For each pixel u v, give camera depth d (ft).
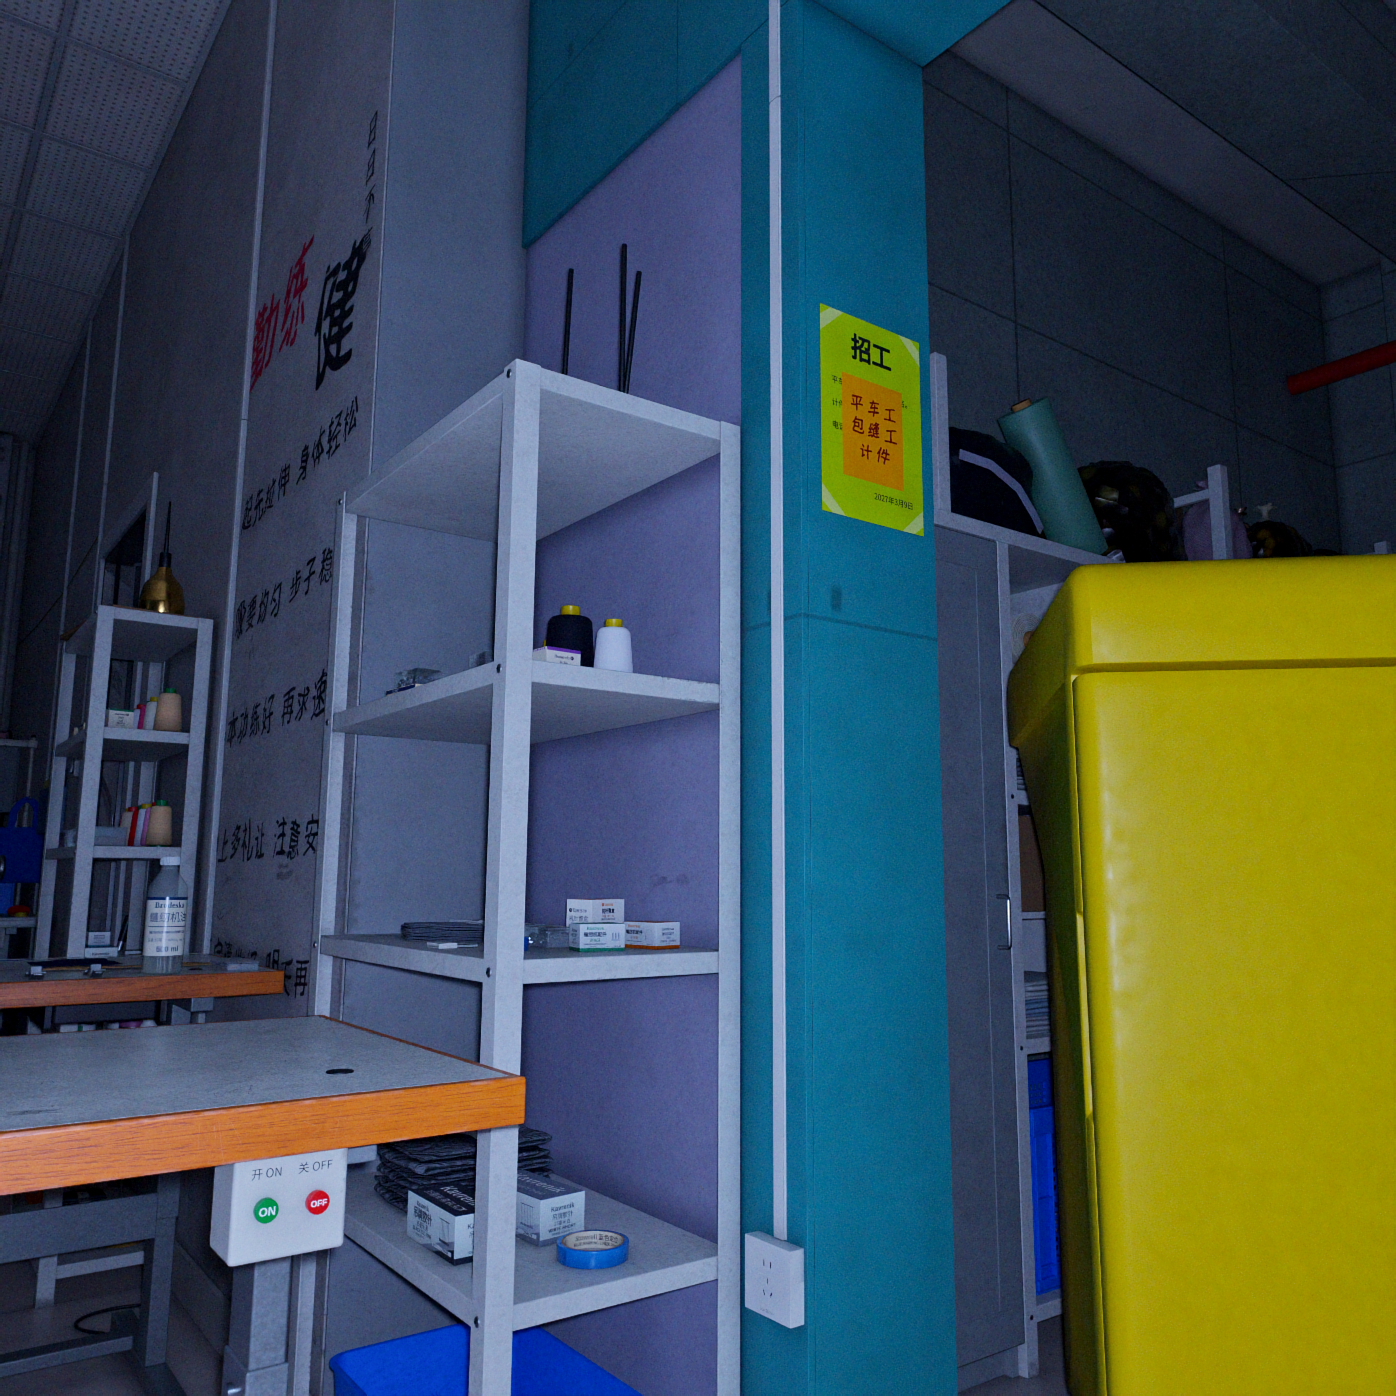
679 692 4.966
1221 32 8.783
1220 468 9.851
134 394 14.069
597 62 6.925
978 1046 7.139
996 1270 6.992
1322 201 10.960
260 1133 2.873
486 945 4.366
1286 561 4.204
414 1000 6.502
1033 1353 7.100
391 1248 4.836
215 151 11.428
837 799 4.873
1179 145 12.082
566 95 7.226
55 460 20.597
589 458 5.525
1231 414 13.118
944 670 7.378
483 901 6.829
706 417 5.680
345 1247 6.111
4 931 14.694
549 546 6.902
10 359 19.652
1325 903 3.908
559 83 7.326
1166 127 11.794
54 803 10.168
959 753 7.367
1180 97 9.516
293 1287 5.718
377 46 7.416
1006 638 7.801
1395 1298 3.674
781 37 5.412
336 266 7.661
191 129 12.649
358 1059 3.610
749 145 5.539
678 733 5.610
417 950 4.921
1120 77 11.063
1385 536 14.008
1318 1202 3.755
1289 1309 3.714
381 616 6.663
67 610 17.223
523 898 4.384
